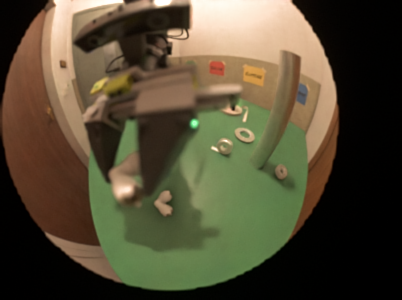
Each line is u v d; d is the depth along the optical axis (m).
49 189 0.206
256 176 0.193
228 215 0.134
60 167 0.425
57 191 0.268
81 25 0.551
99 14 0.599
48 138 0.385
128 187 0.064
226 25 0.646
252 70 0.666
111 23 0.053
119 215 0.148
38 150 0.242
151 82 0.080
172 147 0.064
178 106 0.064
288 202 0.077
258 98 0.709
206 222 0.133
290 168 0.155
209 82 1.179
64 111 0.598
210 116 0.488
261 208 0.114
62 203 0.247
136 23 0.060
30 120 0.209
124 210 0.162
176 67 0.080
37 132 0.269
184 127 0.068
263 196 0.137
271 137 0.165
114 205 0.169
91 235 0.258
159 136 0.068
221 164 0.257
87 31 0.053
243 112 0.499
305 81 0.240
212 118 0.471
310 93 0.221
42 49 0.221
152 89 0.077
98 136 0.092
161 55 0.117
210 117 0.480
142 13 0.050
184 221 0.143
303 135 0.231
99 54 0.884
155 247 0.091
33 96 0.240
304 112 0.310
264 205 0.116
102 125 0.091
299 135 0.245
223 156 0.280
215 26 0.750
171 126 0.065
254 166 0.220
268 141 0.174
